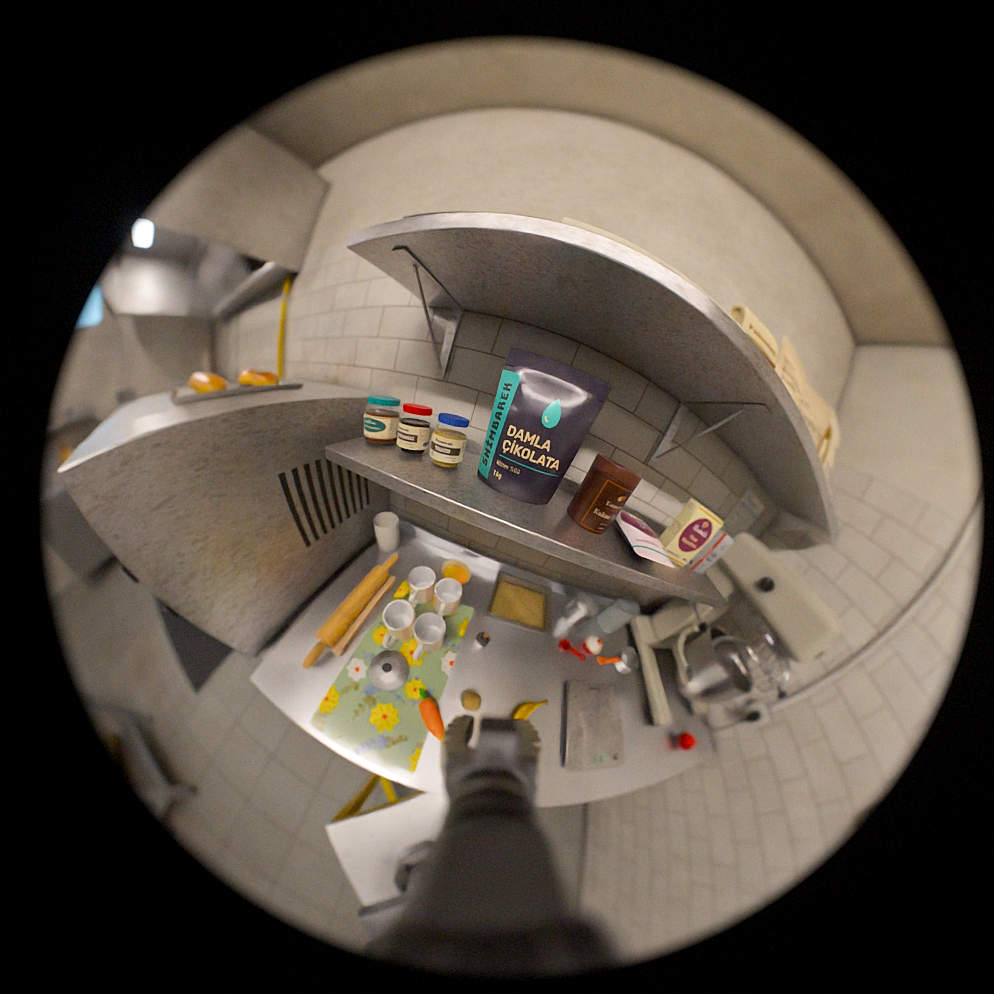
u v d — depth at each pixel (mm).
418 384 425
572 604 602
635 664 466
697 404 278
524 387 267
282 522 239
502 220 75
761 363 86
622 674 458
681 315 111
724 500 413
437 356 350
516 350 251
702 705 299
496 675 391
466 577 617
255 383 179
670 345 176
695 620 433
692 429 353
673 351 184
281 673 165
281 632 243
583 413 270
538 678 410
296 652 220
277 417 171
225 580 114
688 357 173
